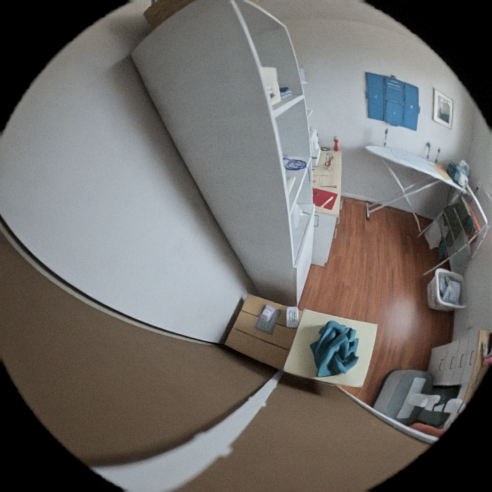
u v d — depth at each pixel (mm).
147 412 122
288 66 404
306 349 663
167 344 511
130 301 459
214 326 979
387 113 891
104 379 127
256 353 931
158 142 427
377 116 1001
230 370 587
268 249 787
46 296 149
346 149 1555
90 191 287
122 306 431
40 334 72
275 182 454
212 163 488
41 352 52
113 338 272
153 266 533
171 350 472
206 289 841
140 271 487
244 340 1002
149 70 225
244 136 366
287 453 114
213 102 304
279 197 496
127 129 317
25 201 111
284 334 960
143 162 407
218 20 97
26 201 114
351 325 656
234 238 845
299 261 852
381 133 1135
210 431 135
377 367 879
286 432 190
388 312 1120
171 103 328
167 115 369
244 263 1064
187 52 180
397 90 599
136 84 258
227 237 870
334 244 1729
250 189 521
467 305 474
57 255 226
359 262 1513
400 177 1373
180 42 151
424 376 445
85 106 167
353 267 1507
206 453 82
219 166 488
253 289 1433
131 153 361
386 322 1078
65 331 138
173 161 505
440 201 1119
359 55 525
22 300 67
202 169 528
